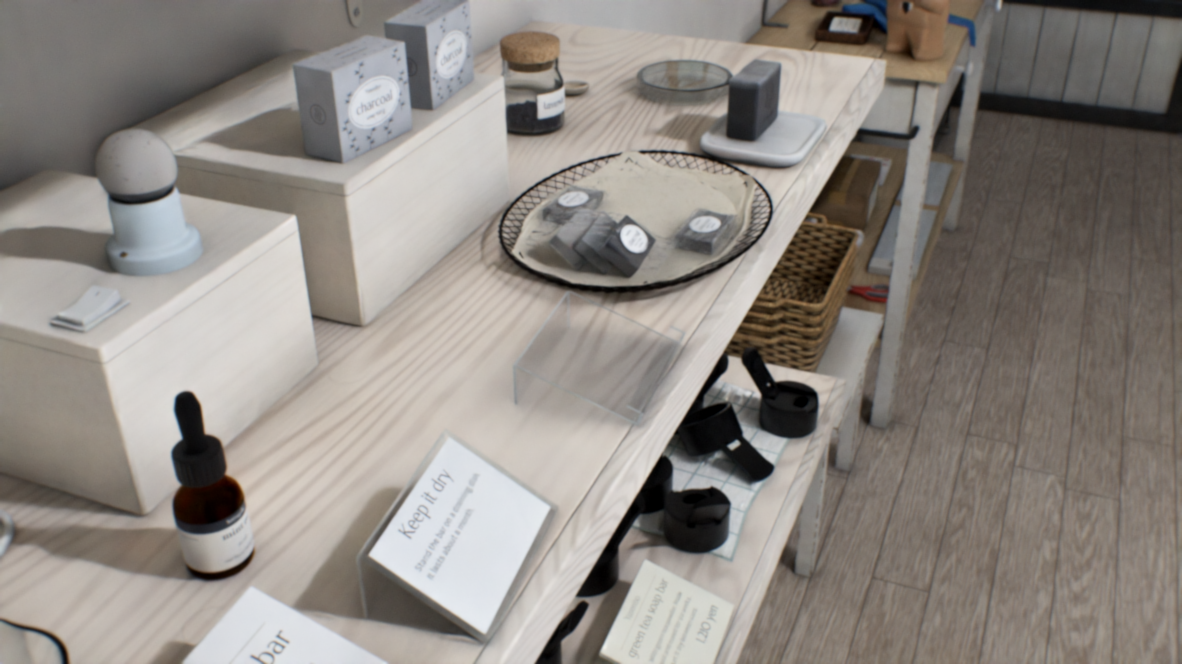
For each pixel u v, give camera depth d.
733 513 1.241
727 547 1.195
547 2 1.425
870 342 2.213
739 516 1.237
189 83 0.870
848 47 2.281
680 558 1.184
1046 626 2.070
